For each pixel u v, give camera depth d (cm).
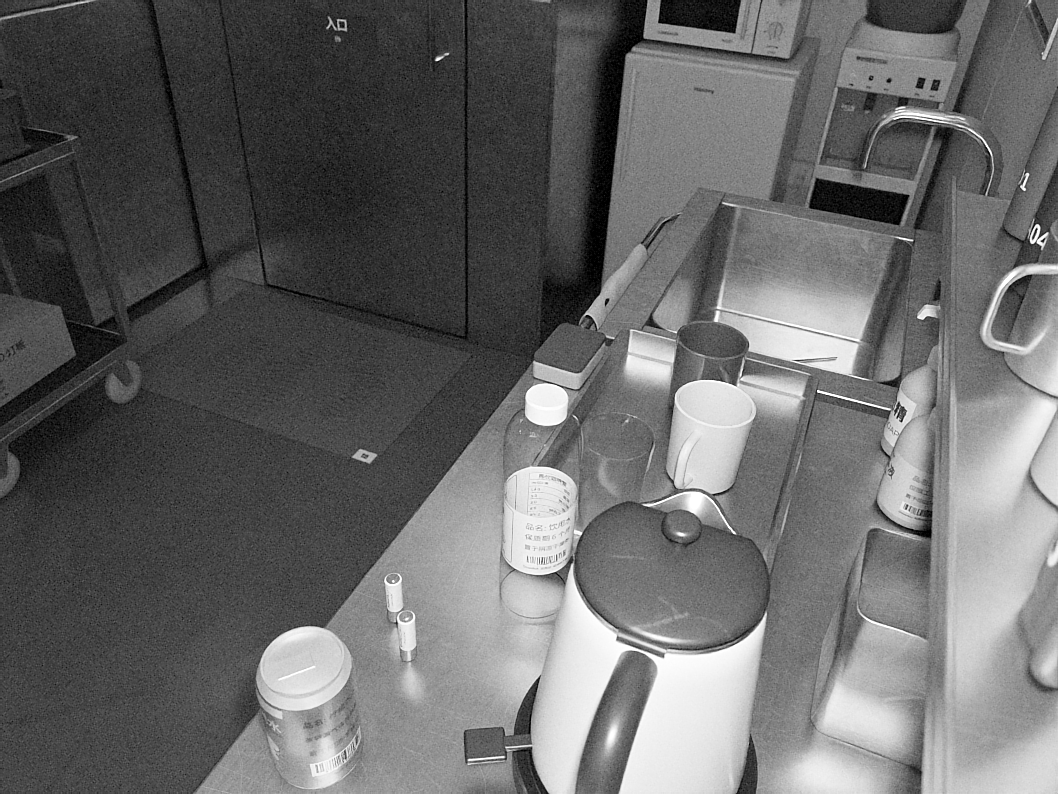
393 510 203.3
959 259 62.6
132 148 255.5
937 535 38.5
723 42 242.0
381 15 219.6
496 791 60.2
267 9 232.3
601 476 87.5
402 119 233.7
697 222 144.4
